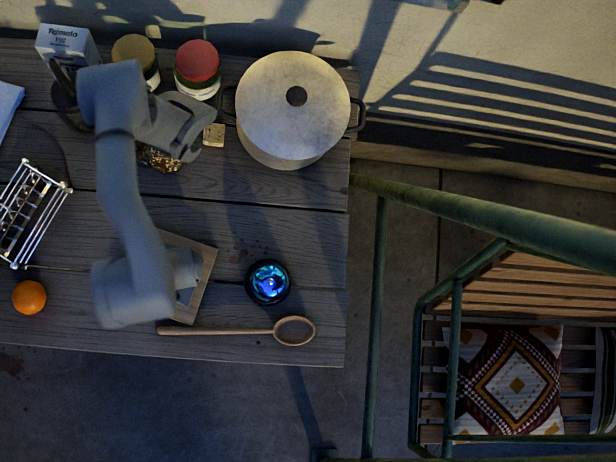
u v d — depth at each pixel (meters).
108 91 0.563
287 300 1.032
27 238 0.891
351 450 1.763
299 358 1.026
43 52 0.878
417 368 1.416
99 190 0.510
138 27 0.996
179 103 0.826
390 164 1.877
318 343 1.035
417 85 1.207
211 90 0.986
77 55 0.882
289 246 1.043
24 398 1.600
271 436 1.724
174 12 0.937
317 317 1.039
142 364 1.676
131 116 0.568
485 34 0.944
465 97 1.251
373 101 1.328
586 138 1.444
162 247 0.522
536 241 0.631
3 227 0.953
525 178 1.944
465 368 1.341
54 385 1.621
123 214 0.500
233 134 1.044
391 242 1.851
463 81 1.162
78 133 0.992
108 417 1.641
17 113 0.975
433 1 0.783
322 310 1.042
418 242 1.868
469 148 1.646
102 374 1.651
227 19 0.959
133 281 0.503
